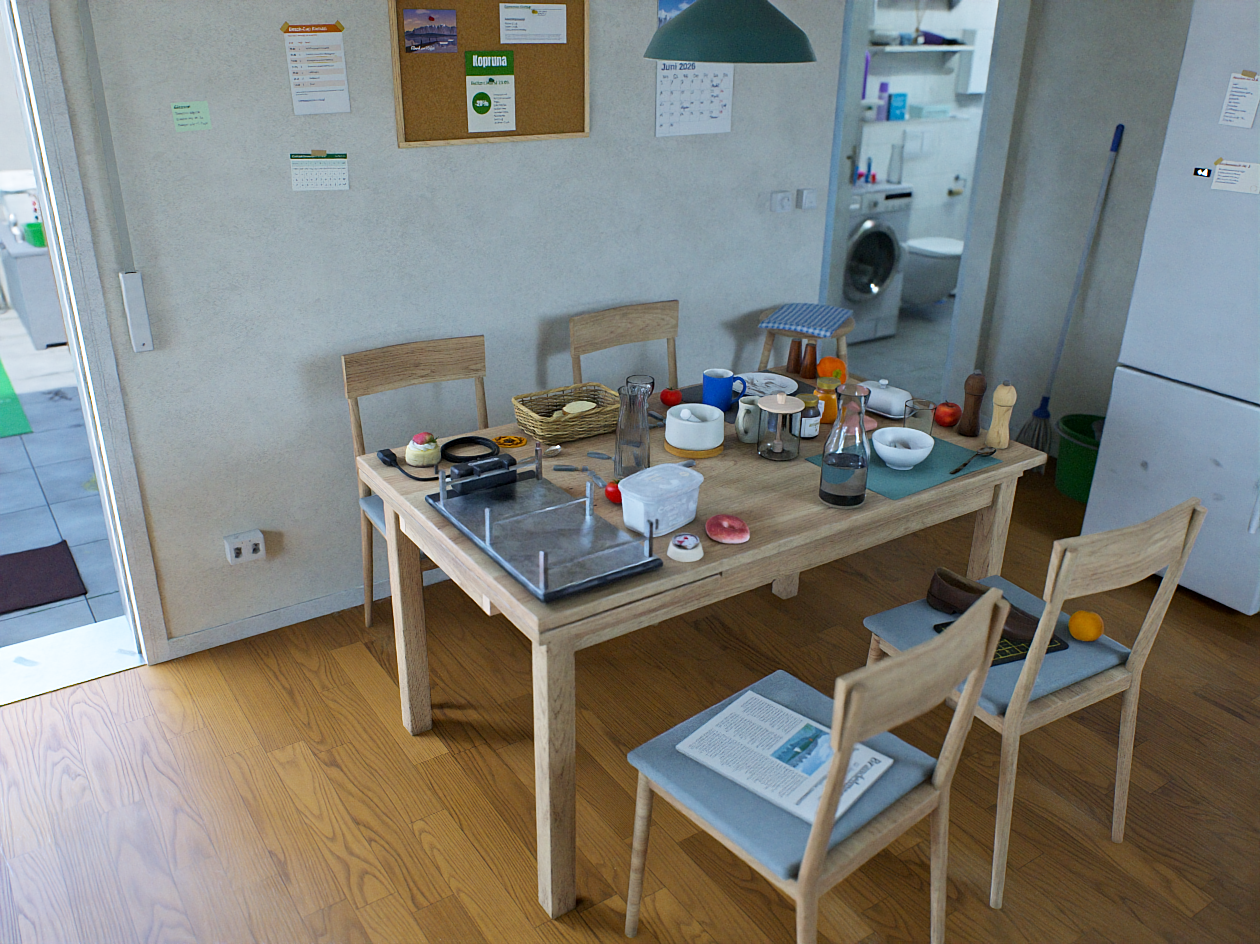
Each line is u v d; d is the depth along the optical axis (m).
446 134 2.926
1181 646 3.160
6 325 5.969
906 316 6.476
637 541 1.950
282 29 2.609
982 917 2.204
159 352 2.710
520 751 2.665
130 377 2.692
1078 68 4.035
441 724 2.758
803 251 3.845
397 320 3.048
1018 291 4.467
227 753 2.638
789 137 3.626
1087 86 4.020
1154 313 3.285
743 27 1.998
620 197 3.328
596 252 3.348
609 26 3.103
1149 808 2.514
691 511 2.161
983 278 4.515
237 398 2.865
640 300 3.510
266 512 3.026
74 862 2.299
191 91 2.544
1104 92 3.970
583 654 3.065
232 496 2.952
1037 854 2.371
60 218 2.471
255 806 2.467
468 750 2.665
